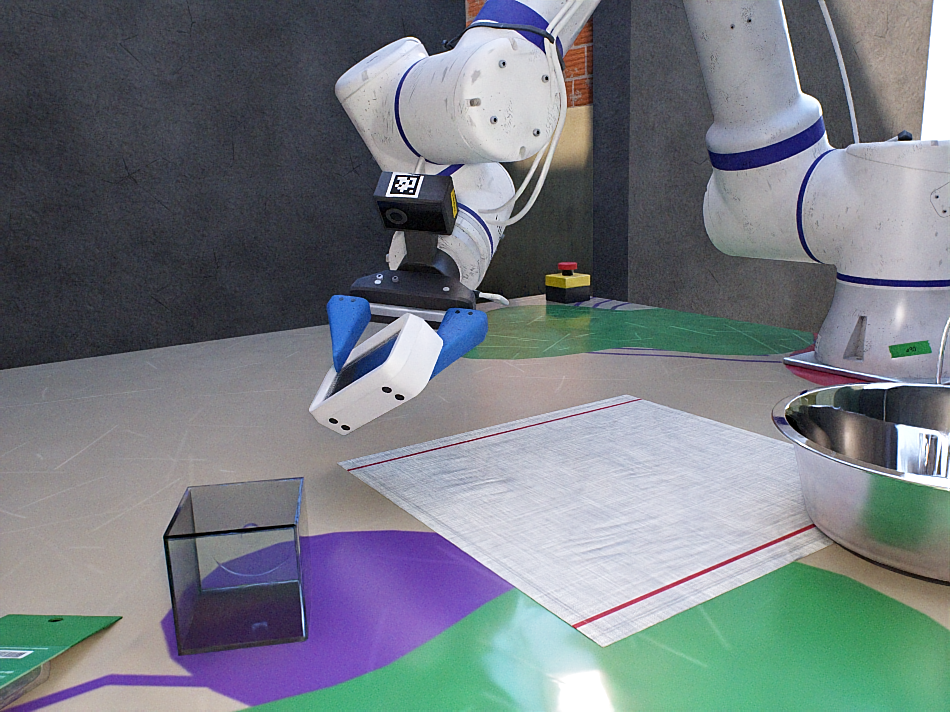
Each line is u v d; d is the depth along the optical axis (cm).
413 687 44.0
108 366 123.3
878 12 279.1
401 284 74.4
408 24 267.4
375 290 74.2
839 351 104.2
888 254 99.0
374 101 76.9
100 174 223.3
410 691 43.7
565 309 159.6
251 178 246.9
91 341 229.3
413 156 77.1
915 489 50.0
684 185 239.7
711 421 87.2
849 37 272.3
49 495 72.9
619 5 219.8
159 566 58.8
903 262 98.3
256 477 75.6
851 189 102.0
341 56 256.4
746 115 108.3
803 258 113.3
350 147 263.3
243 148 244.0
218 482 74.6
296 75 249.3
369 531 63.4
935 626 48.1
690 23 107.4
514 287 514.7
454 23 277.0
